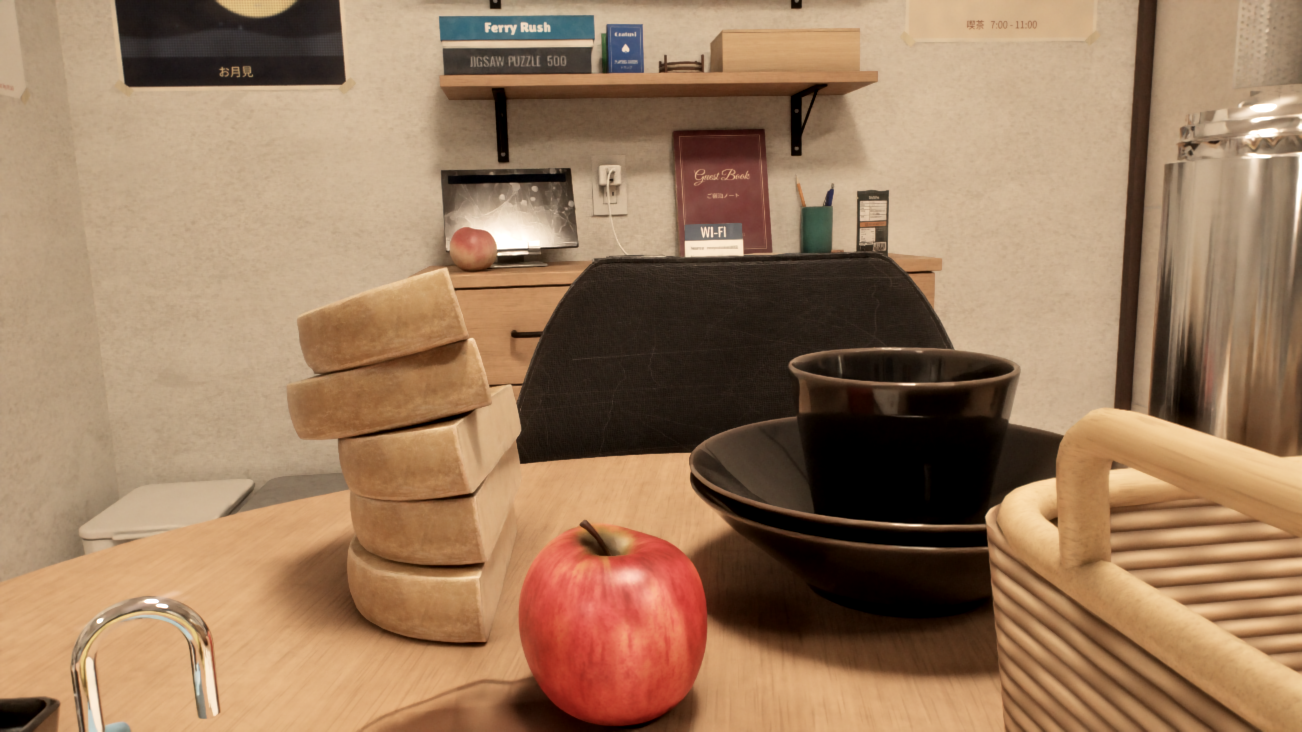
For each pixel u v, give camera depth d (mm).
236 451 1872
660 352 680
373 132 1803
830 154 1921
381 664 359
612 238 1894
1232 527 246
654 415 682
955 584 351
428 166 1826
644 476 607
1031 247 2009
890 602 375
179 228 1788
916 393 362
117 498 1850
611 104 1850
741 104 1881
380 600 382
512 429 472
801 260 676
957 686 331
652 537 326
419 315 352
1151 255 1979
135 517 1624
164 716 325
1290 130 355
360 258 1839
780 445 485
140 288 1797
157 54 1732
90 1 1704
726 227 1606
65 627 401
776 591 418
